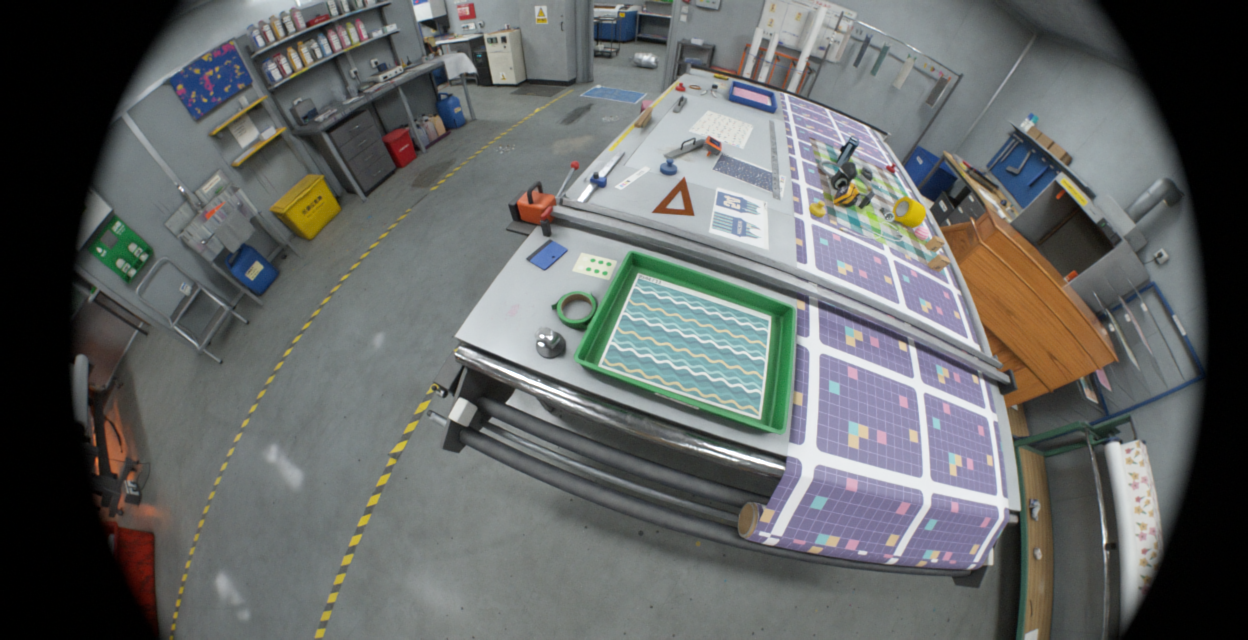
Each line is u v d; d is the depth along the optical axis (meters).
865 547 0.540
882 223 1.092
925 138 2.852
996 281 1.000
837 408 0.637
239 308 1.525
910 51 2.113
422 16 2.988
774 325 0.742
